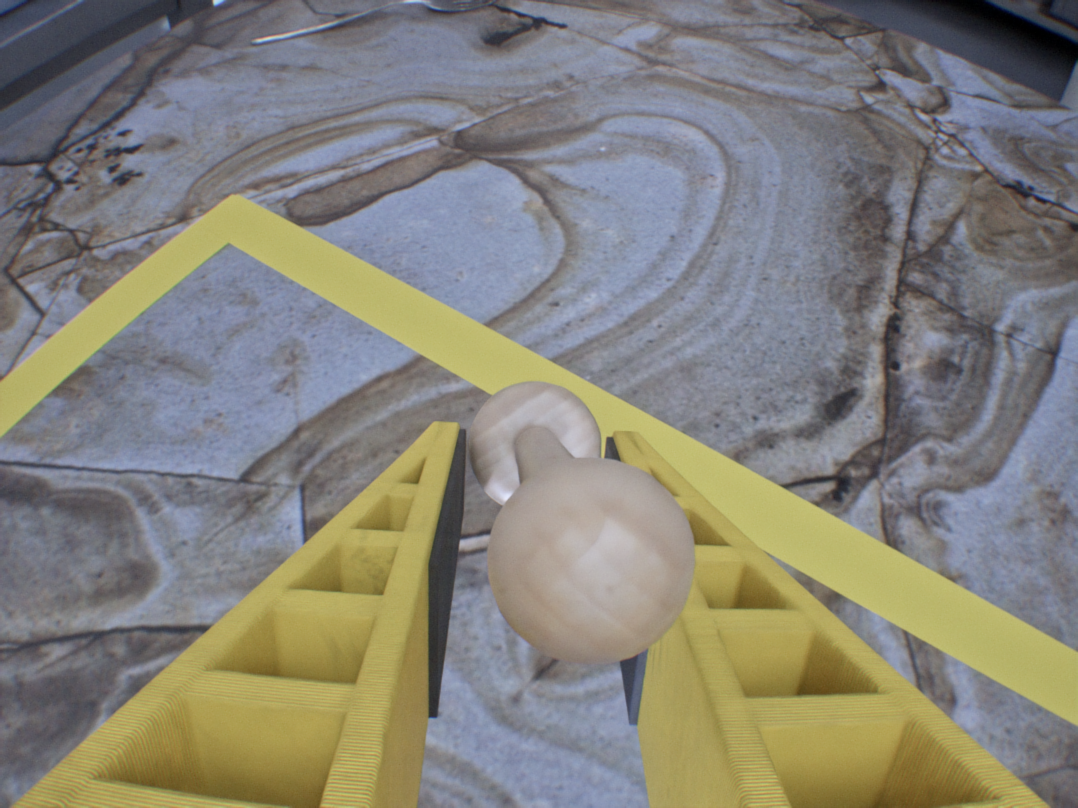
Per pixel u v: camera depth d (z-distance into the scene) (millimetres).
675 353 389
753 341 396
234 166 473
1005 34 2595
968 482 349
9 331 387
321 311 400
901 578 319
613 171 475
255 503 332
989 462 356
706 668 65
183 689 56
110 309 398
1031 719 280
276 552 319
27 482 332
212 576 310
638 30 589
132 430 352
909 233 454
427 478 103
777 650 73
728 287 418
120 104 522
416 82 533
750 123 515
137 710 53
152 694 55
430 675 87
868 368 388
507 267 422
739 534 92
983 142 523
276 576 75
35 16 618
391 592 74
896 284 426
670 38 583
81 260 421
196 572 311
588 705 286
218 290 407
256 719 57
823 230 451
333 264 420
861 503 341
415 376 376
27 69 624
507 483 128
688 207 457
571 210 452
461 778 268
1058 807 257
